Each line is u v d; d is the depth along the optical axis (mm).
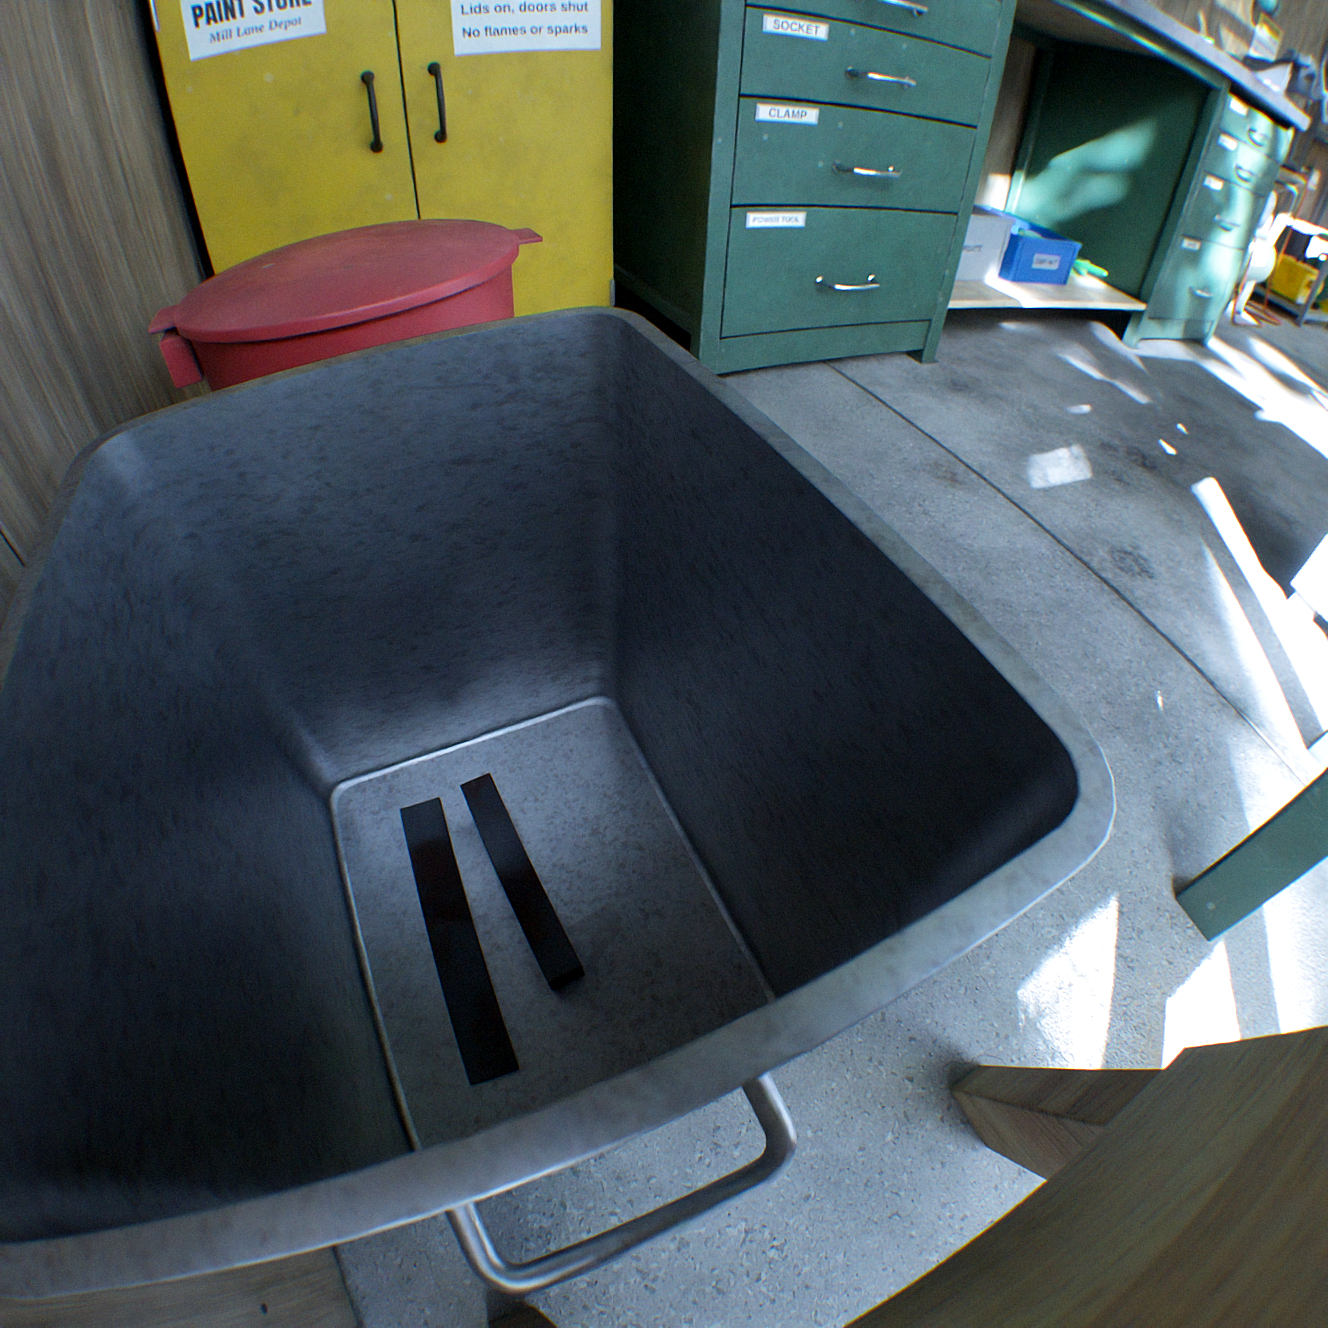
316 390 364
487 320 496
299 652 484
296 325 389
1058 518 970
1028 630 790
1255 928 510
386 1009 464
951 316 1616
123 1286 79
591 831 584
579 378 443
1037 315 1737
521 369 420
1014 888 157
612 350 428
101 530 297
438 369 394
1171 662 763
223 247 798
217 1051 238
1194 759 656
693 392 350
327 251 466
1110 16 841
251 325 386
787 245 1022
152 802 275
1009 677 206
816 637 309
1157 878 557
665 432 398
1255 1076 103
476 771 621
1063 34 1264
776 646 347
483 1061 439
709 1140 418
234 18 572
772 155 889
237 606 432
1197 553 940
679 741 532
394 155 826
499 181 929
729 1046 131
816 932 392
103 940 196
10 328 289
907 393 1235
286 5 593
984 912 152
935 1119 424
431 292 423
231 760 395
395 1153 362
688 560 420
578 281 1122
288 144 740
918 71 847
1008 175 1782
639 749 643
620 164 1162
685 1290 342
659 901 542
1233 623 824
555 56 809
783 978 464
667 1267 354
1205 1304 51
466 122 835
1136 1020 464
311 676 505
